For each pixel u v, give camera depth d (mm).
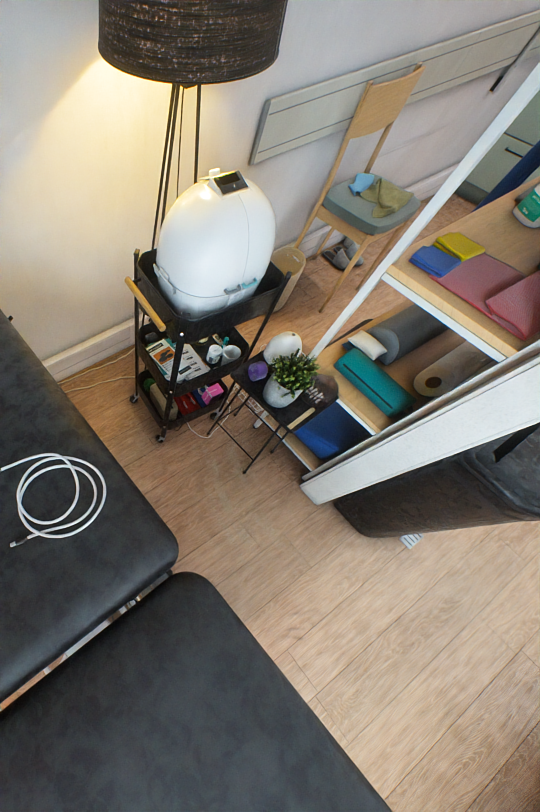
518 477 752
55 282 1189
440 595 1226
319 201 1522
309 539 1311
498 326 632
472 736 1053
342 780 432
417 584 1242
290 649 1153
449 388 922
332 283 1928
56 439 673
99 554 578
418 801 988
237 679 488
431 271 687
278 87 1063
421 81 1374
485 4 1256
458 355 931
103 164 955
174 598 554
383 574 1257
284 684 496
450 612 1203
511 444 786
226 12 508
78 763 450
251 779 430
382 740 1048
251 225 659
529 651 1152
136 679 494
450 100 1609
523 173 932
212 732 457
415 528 1058
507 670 1128
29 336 1328
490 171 2100
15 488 629
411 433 836
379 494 1099
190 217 663
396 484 1020
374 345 993
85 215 1049
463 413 709
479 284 674
